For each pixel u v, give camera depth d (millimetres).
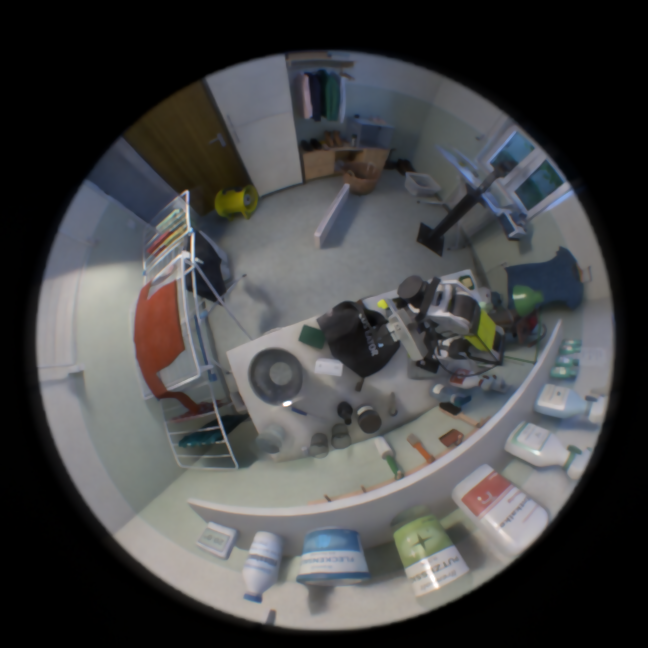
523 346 567
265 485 496
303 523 164
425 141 882
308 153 1067
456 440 367
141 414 483
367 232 1550
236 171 1123
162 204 941
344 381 666
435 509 163
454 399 491
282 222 1554
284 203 1560
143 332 519
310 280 1540
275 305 1536
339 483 442
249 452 814
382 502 165
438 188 1417
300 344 669
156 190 681
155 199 785
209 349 1440
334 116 532
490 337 243
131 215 396
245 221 1557
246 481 529
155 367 517
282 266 1543
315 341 637
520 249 758
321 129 888
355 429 662
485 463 164
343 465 539
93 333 248
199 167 782
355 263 1543
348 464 536
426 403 663
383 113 576
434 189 1327
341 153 1356
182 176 750
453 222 1082
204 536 104
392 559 108
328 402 665
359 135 859
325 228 1370
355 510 164
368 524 163
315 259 1544
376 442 554
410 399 664
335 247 1546
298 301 1536
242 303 1537
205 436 643
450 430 427
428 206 1561
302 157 1126
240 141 619
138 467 283
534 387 167
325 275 1540
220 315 1535
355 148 1070
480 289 1393
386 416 663
